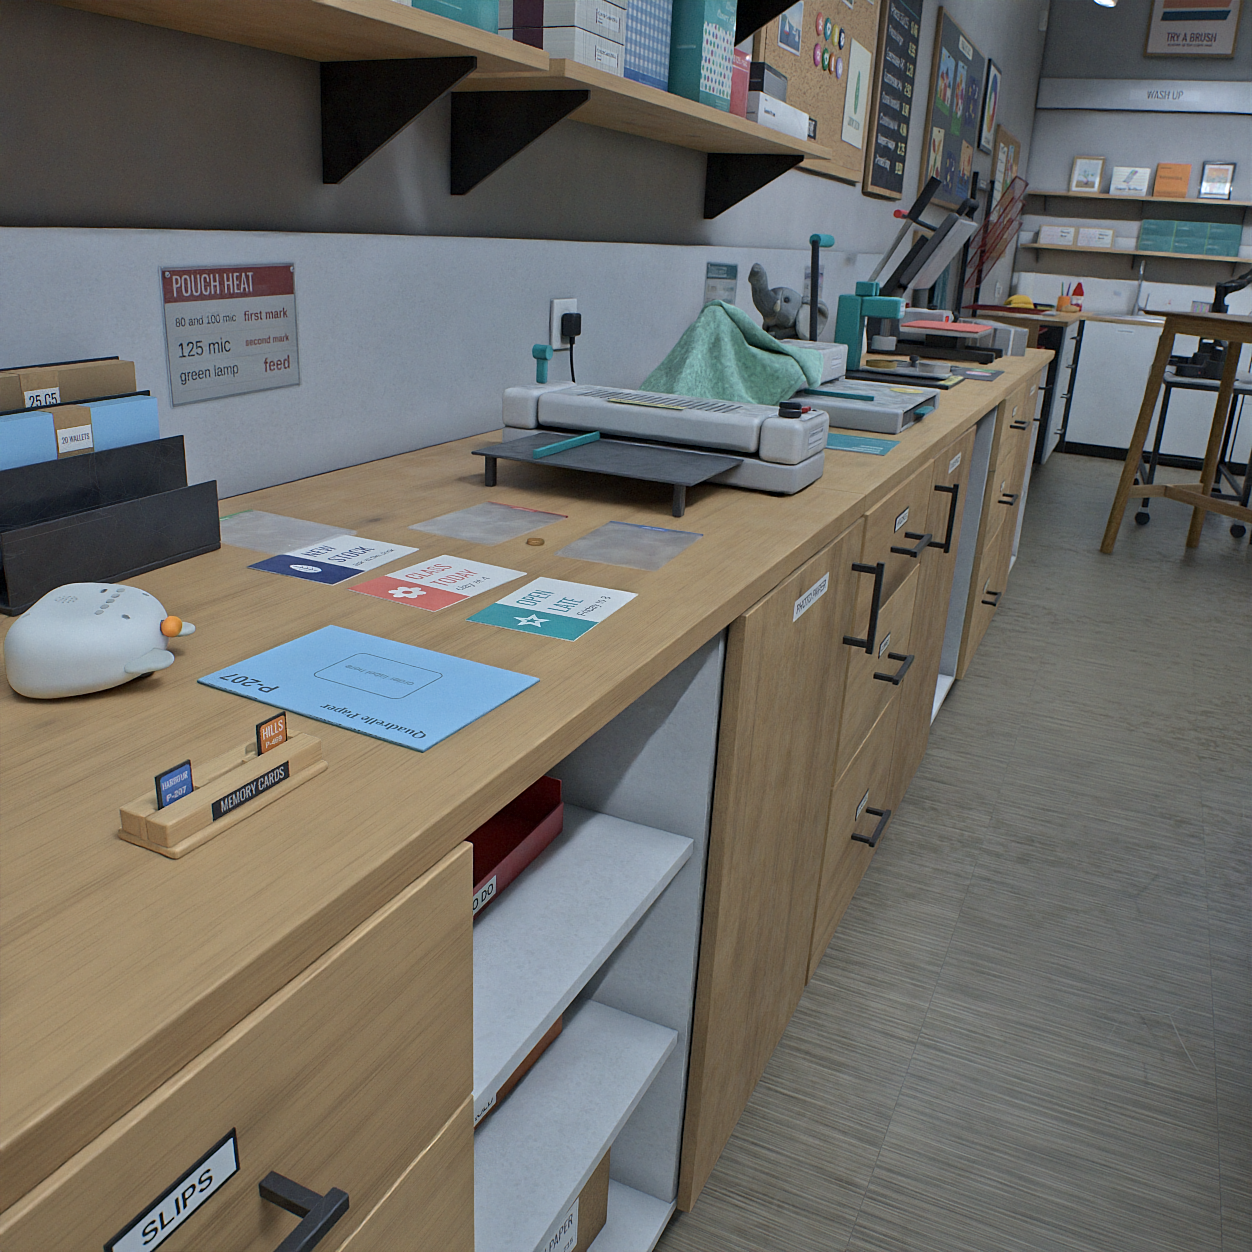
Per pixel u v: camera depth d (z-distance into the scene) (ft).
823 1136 5.118
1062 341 19.797
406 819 1.983
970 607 9.689
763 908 4.431
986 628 11.250
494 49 3.891
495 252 5.520
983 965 6.425
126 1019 1.444
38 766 2.093
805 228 10.236
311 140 4.276
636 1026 4.025
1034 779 8.764
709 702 3.559
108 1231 1.387
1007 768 8.931
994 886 7.244
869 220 12.323
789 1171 4.910
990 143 18.588
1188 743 9.556
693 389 6.423
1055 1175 4.935
